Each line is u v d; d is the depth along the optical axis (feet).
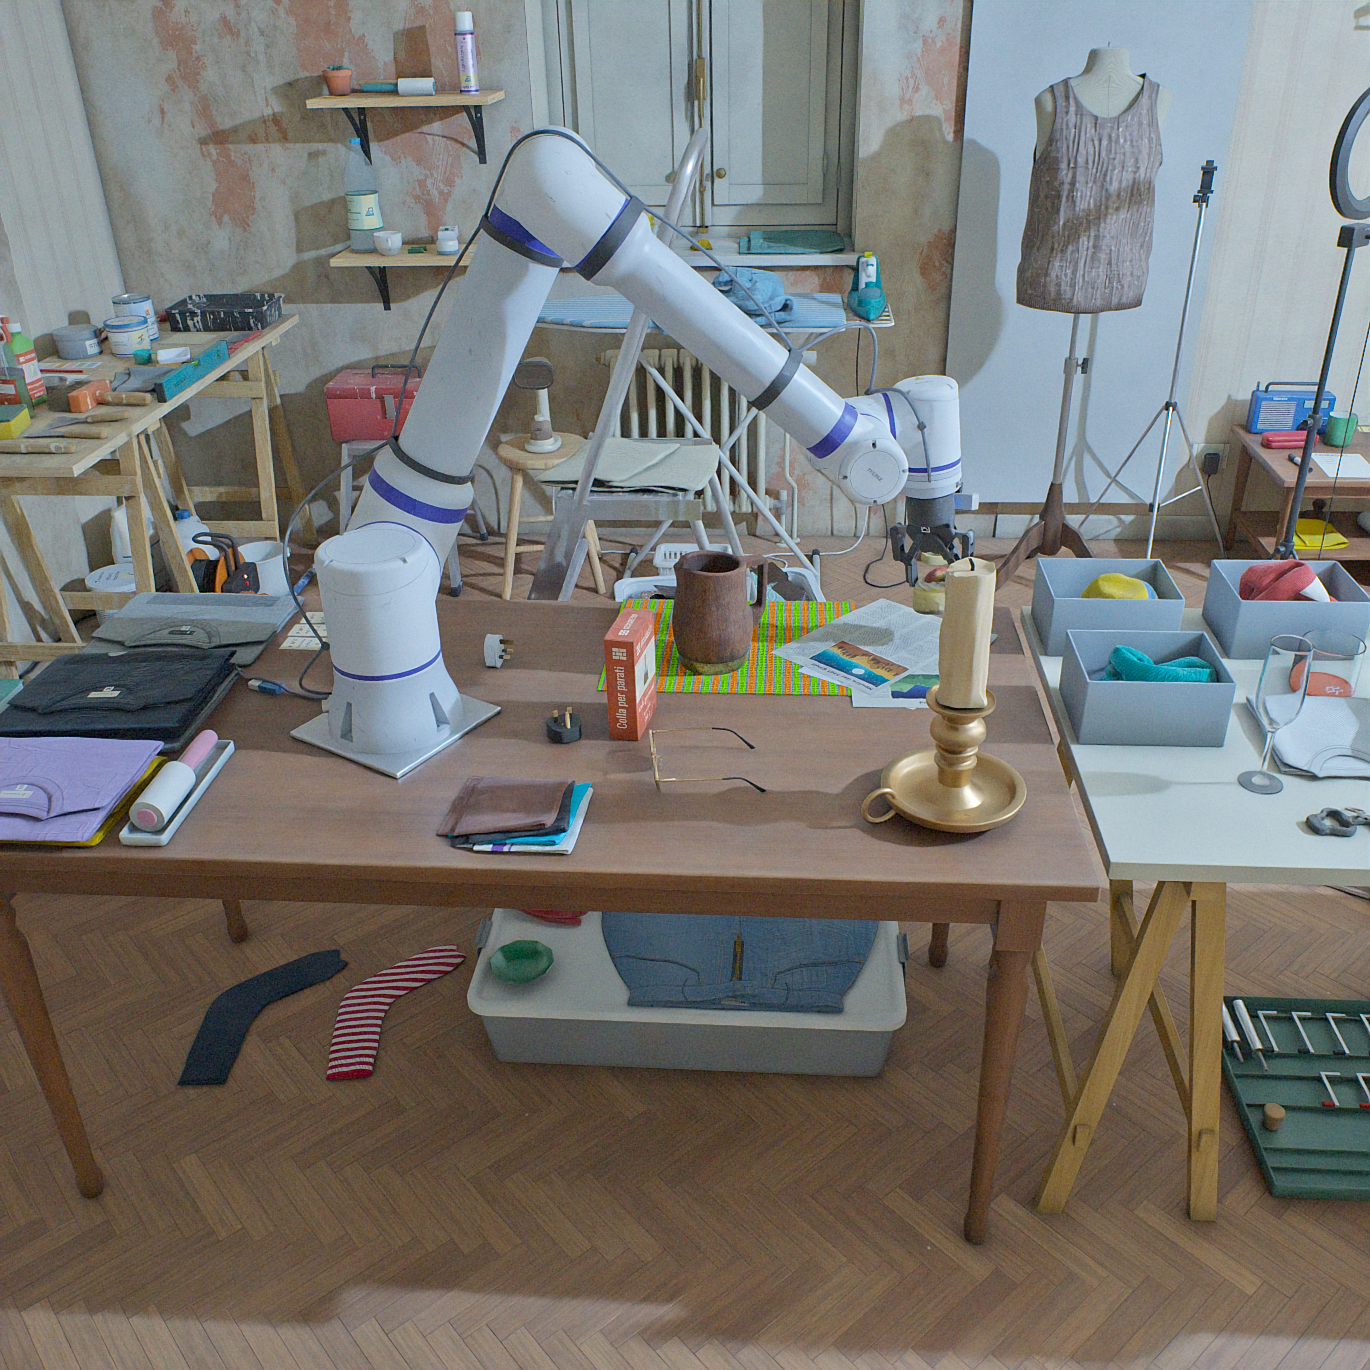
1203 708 5.960
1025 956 5.610
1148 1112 7.281
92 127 13.319
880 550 14.446
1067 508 14.473
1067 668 6.363
